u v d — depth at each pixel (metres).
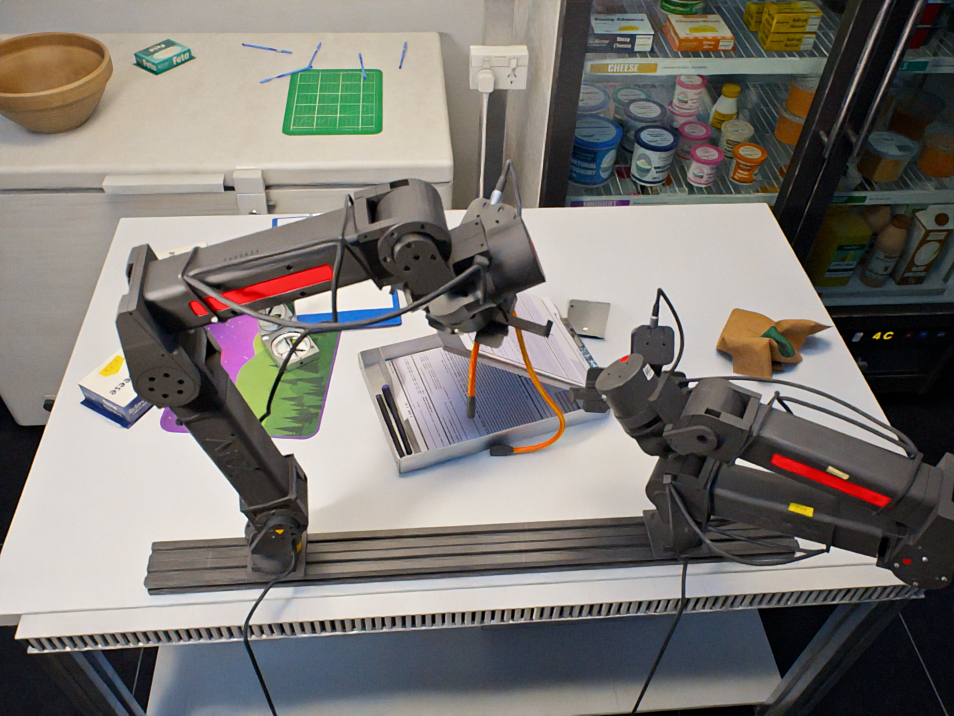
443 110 1.855
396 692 1.563
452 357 1.290
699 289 1.424
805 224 1.849
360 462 1.146
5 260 1.813
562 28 1.475
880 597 1.069
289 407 1.209
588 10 1.454
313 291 0.676
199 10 2.141
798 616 1.953
